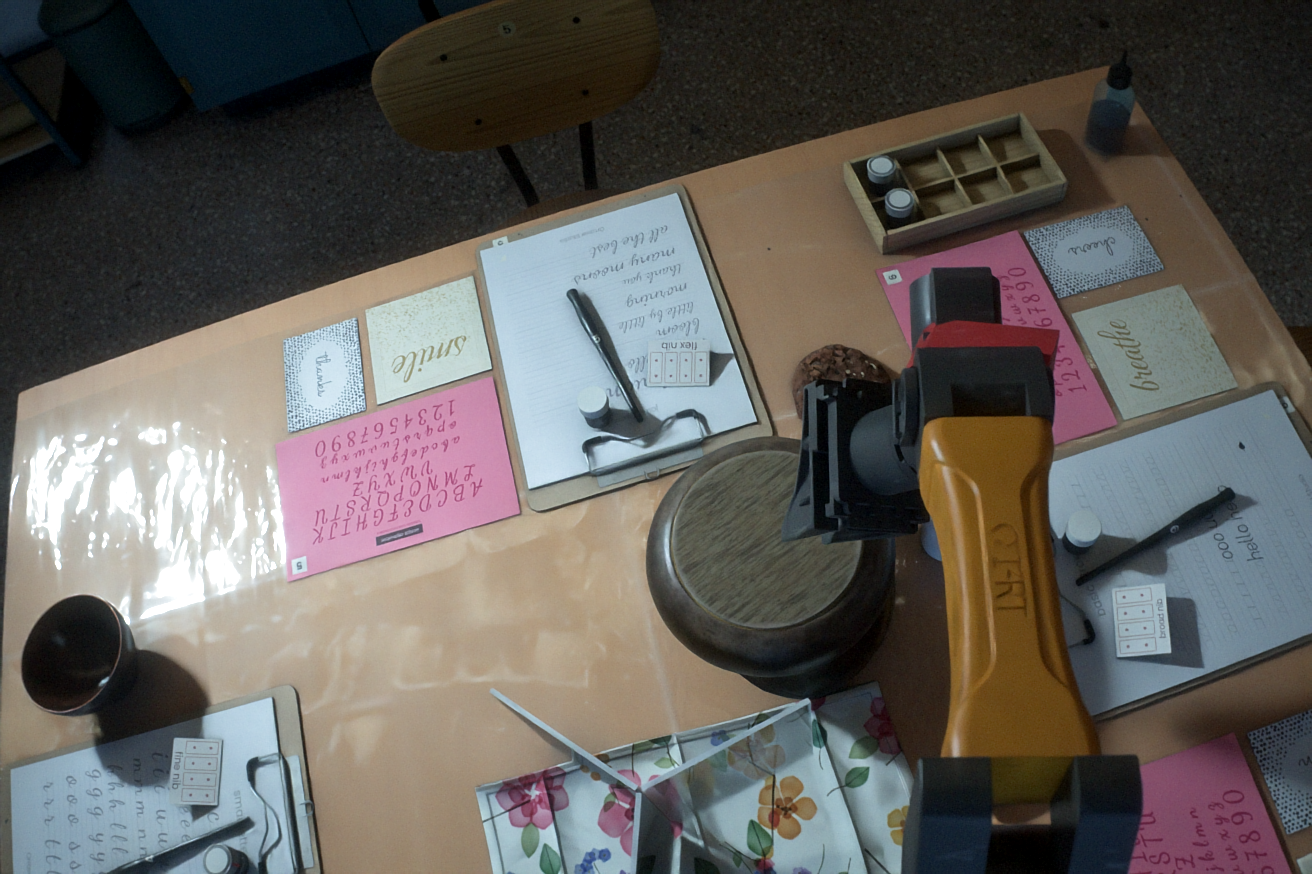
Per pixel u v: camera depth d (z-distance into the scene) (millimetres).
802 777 859
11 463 2107
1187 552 890
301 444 1083
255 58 2307
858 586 803
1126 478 931
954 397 533
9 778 953
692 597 817
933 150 1131
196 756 926
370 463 1062
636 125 2270
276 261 2246
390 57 1306
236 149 2444
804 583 806
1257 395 948
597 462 1019
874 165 1094
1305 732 806
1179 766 813
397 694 945
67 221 2434
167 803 918
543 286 1127
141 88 2429
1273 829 773
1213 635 853
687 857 842
